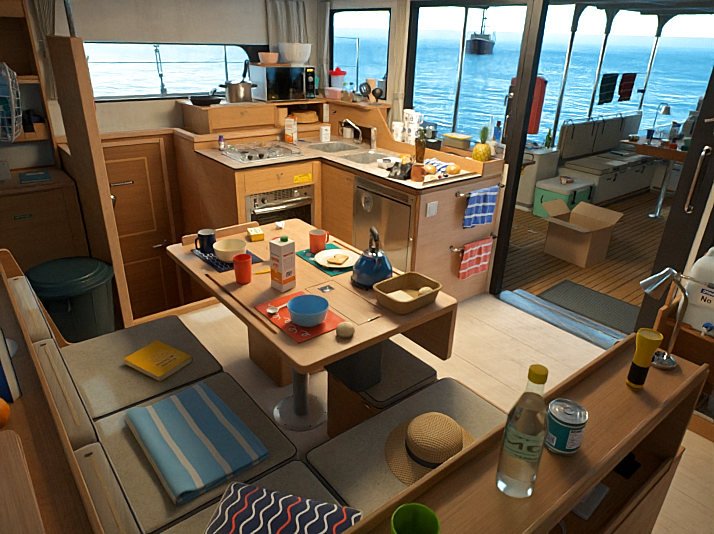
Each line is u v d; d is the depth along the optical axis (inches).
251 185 129.04
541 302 140.13
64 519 33.39
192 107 150.15
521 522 34.23
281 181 134.29
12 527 31.70
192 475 59.69
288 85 156.68
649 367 46.71
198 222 153.35
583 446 40.86
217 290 77.03
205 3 150.82
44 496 34.97
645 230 197.35
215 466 61.07
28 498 33.68
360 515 53.58
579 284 150.87
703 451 90.27
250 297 75.32
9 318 56.02
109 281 109.85
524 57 118.50
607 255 172.78
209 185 139.62
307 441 89.58
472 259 131.11
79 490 34.31
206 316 127.78
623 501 51.29
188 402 71.72
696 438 93.22
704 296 91.42
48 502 34.54
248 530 49.09
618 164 220.38
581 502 50.27
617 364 51.49
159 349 82.44
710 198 95.99
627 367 51.06
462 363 112.58
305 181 139.19
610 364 51.45
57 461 37.82
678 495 81.25
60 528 32.78
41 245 123.95
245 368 108.49
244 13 159.08
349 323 66.14
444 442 61.28
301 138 162.27
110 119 145.39
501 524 34.04
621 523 49.70
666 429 55.31
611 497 51.70
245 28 160.89
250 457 62.60
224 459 62.18
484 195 125.64
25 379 46.46
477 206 124.56
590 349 119.30
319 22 172.26
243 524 49.69
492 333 124.50
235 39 160.09
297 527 49.45
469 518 34.39
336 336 66.27
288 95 157.41
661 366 50.76
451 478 37.48
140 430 65.29
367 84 156.42
